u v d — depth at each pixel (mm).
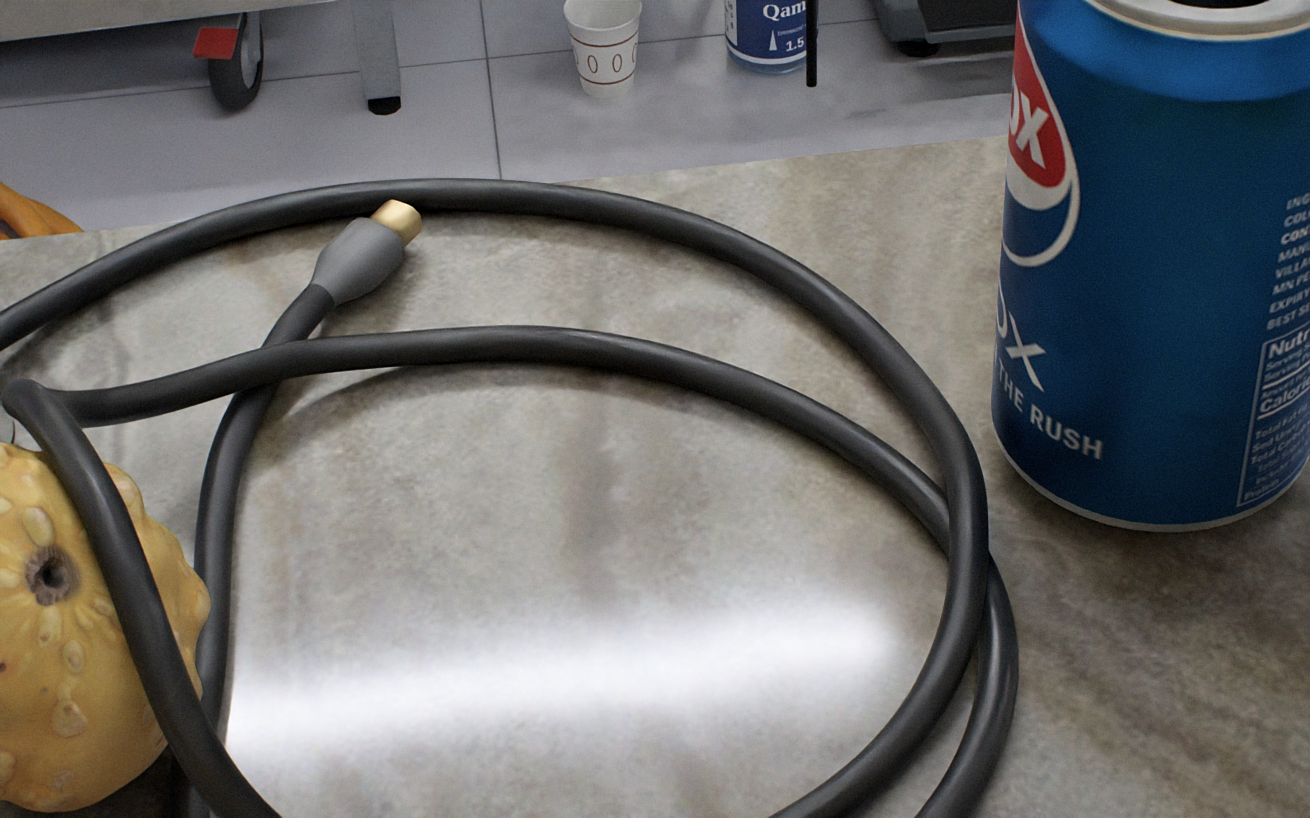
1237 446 456
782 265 534
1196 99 403
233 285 547
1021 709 449
